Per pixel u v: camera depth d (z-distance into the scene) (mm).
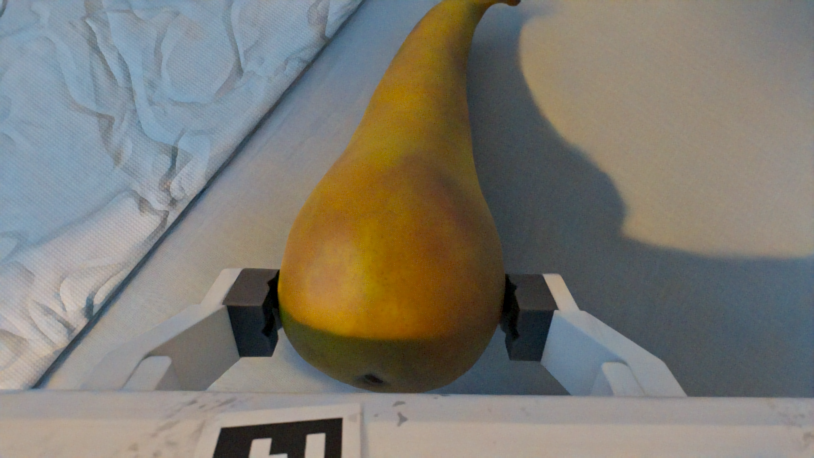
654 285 149
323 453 58
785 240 153
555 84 162
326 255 89
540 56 164
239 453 57
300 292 91
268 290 103
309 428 61
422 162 100
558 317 98
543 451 59
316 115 156
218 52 157
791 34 169
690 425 64
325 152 154
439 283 86
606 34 167
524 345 106
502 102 160
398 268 85
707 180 157
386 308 84
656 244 151
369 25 164
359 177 95
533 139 157
